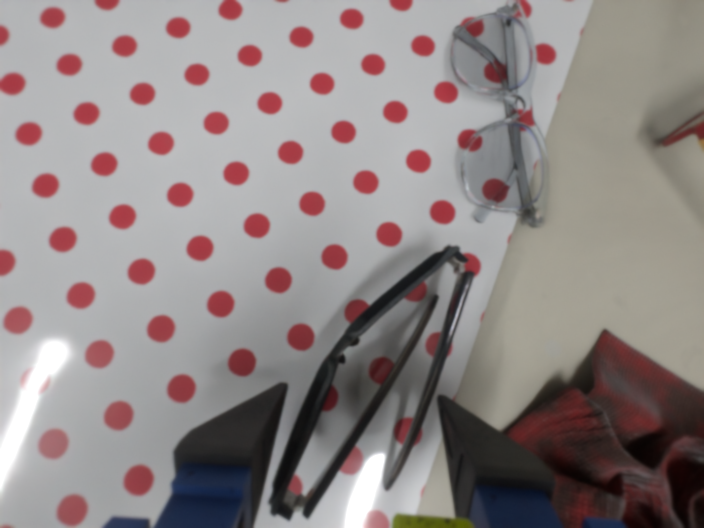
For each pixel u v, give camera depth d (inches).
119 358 8.02
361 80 9.16
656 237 8.76
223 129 8.88
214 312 8.21
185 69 9.10
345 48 9.28
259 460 5.15
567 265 8.61
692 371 8.30
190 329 8.15
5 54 9.05
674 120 9.23
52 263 8.30
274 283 8.34
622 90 9.33
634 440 7.77
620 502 6.64
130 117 8.88
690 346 8.38
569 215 8.80
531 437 7.82
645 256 8.68
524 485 4.71
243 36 9.27
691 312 8.50
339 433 7.88
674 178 9.00
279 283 8.34
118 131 8.82
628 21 9.64
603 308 8.47
